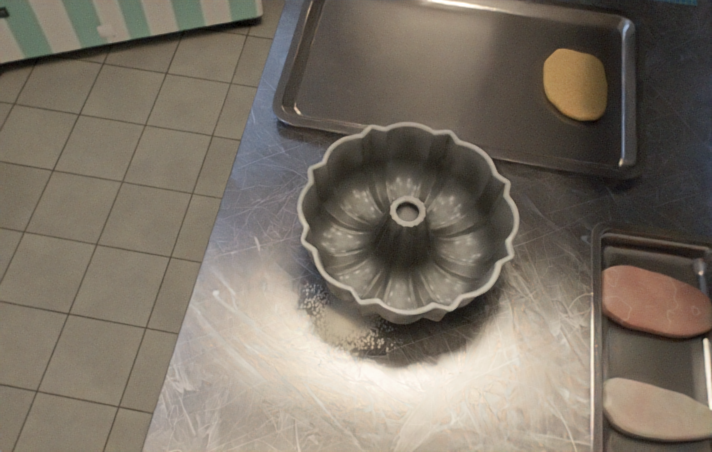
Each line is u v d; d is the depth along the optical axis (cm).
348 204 95.8
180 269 189.2
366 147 92.6
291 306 89.7
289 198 97.5
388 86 107.0
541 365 86.5
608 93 107.1
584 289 91.6
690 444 81.8
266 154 101.0
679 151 102.5
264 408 83.3
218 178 203.5
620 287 89.3
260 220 95.7
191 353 86.5
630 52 110.1
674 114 105.8
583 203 97.9
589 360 86.9
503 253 84.5
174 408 83.2
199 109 215.5
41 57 224.6
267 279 91.5
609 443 81.6
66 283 186.7
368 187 96.4
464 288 89.7
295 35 109.6
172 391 84.1
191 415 82.8
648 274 90.4
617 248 93.4
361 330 88.2
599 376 81.8
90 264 189.5
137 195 200.2
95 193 200.3
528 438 82.2
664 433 80.7
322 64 108.9
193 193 201.0
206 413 82.9
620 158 101.2
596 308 85.9
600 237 90.8
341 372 85.6
